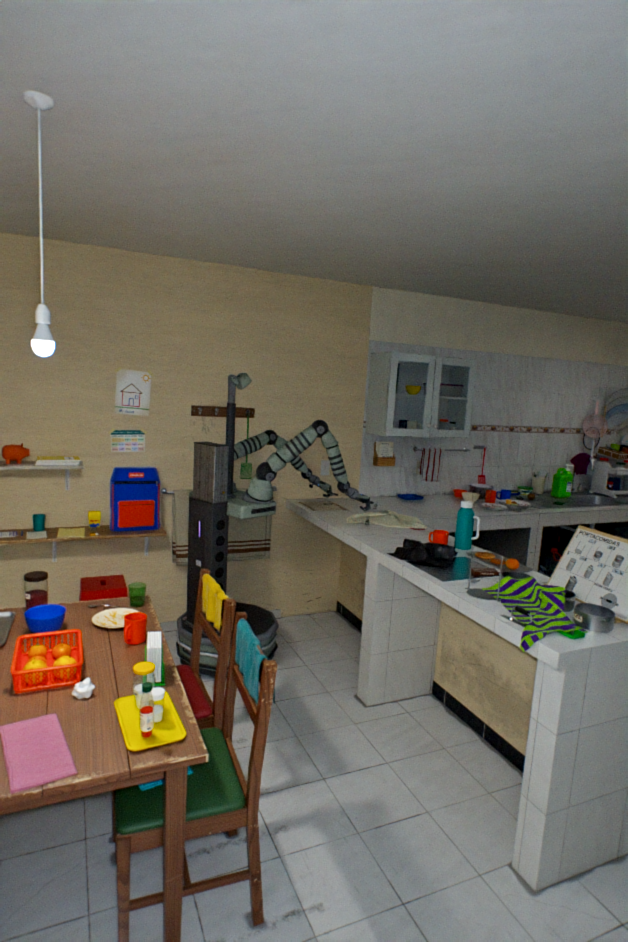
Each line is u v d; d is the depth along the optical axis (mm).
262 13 1180
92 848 2072
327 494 3986
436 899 1942
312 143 1789
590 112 1503
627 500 4900
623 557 2221
